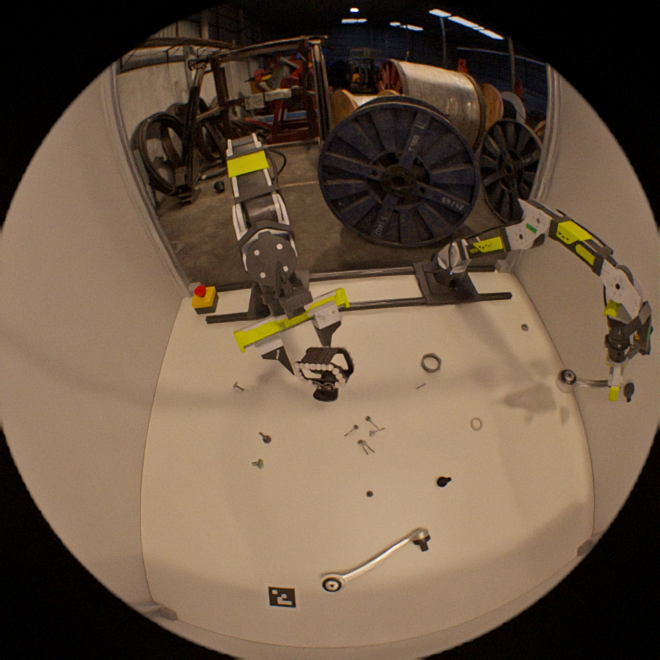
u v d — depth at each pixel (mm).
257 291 832
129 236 588
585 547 245
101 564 220
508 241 504
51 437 270
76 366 390
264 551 442
